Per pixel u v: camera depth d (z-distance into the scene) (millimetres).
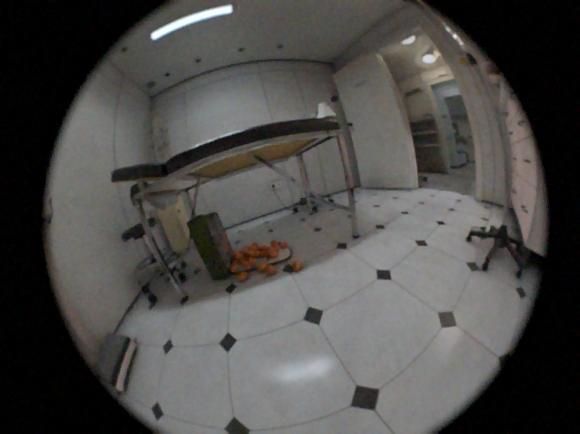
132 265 675
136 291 613
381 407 91
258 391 199
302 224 1316
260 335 395
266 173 1855
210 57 859
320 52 1265
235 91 1404
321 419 106
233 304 560
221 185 1710
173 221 1260
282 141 597
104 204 440
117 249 539
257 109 1583
